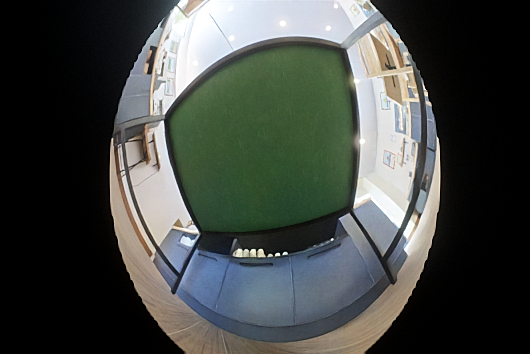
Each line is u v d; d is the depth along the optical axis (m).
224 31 1.210
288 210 0.802
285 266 0.686
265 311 0.393
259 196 0.764
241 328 0.283
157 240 0.709
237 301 0.450
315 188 0.740
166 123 0.512
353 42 0.229
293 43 0.396
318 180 0.719
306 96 0.542
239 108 0.569
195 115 0.560
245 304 0.436
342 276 0.449
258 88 0.531
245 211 0.812
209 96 0.525
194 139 0.619
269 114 0.585
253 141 0.638
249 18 1.114
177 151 0.642
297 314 0.345
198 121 0.577
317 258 0.663
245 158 0.674
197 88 0.490
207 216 0.858
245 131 0.618
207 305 0.354
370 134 2.100
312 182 0.725
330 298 0.361
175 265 0.567
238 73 0.489
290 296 0.468
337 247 0.668
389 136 1.477
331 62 0.437
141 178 0.556
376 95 1.544
